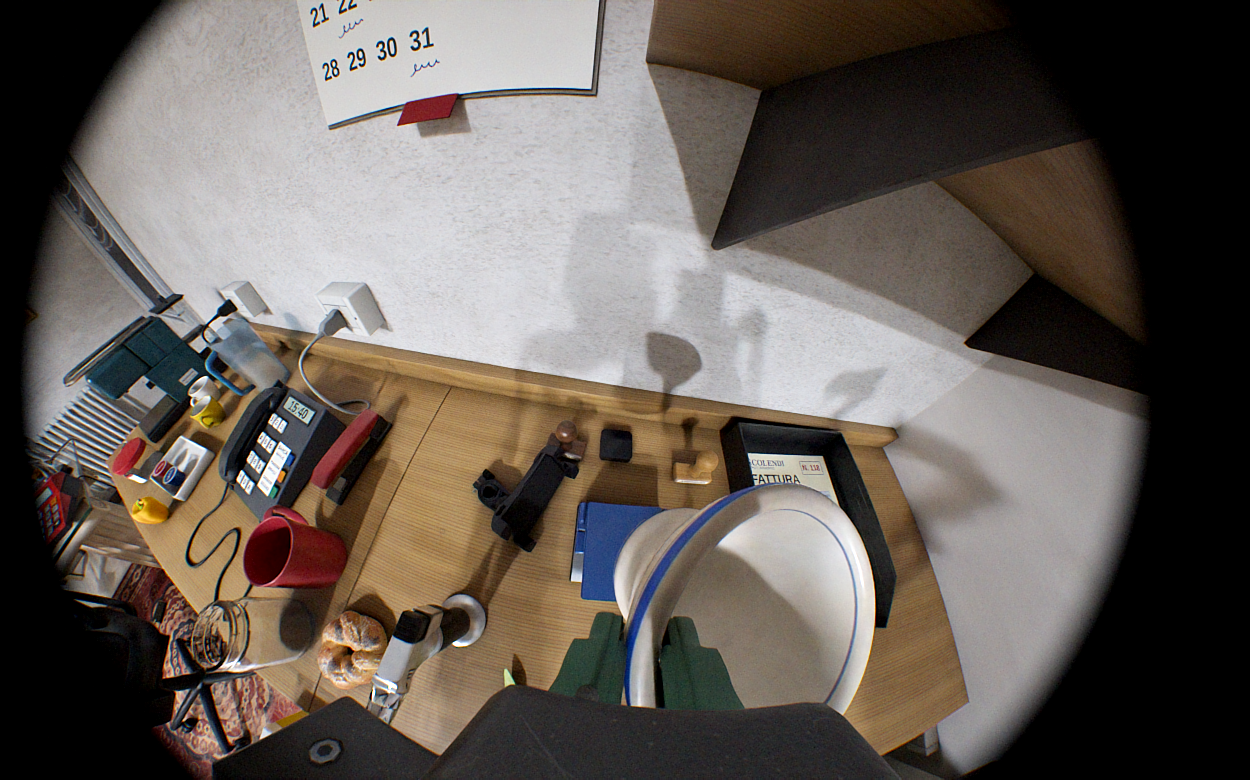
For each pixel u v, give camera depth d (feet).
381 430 1.166
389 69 0.411
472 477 1.120
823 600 0.241
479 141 0.604
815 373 1.086
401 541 0.870
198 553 0.510
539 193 0.720
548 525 1.014
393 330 1.314
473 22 0.346
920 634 0.535
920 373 0.917
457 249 0.899
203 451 0.825
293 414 0.975
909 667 0.451
